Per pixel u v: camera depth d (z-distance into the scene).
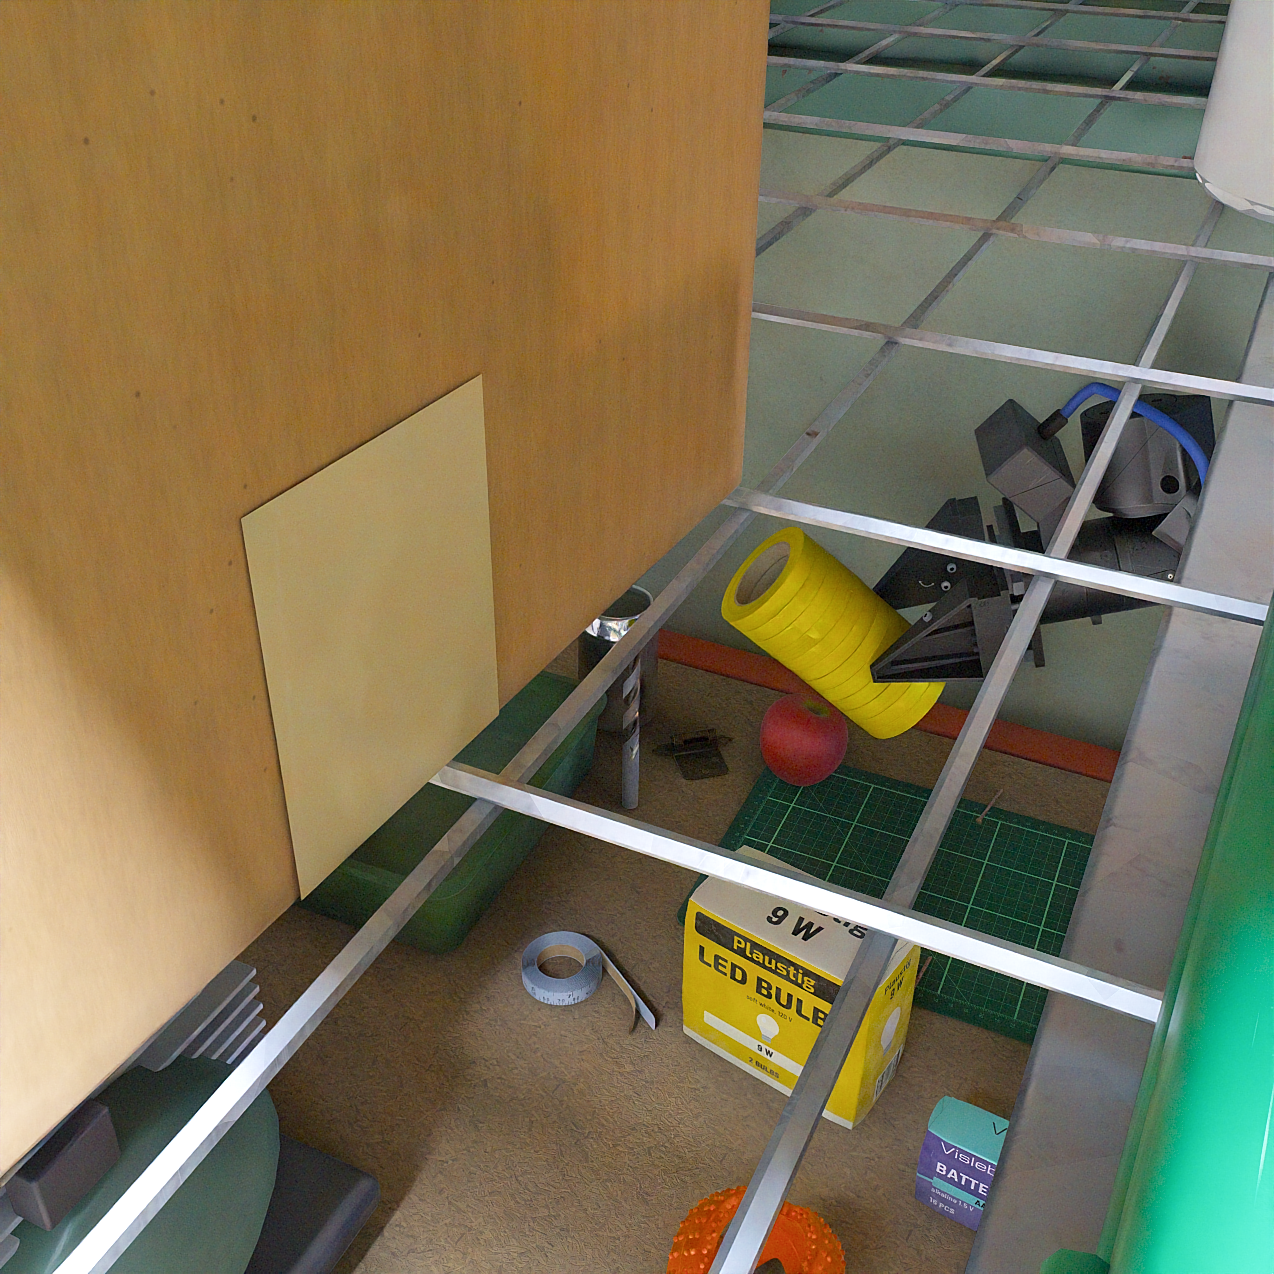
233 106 0.140
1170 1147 0.075
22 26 0.117
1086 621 1.162
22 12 0.117
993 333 1.077
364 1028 0.898
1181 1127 0.075
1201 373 1.025
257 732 0.170
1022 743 1.154
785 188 1.093
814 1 0.927
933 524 0.955
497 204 0.185
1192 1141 0.073
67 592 0.138
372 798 0.197
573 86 0.193
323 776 0.184
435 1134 0.832
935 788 0.221
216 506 0.153
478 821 0.212
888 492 1.183
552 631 0.234
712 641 1.344
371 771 0.194
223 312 0.146
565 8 0.186
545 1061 0.877
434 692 0.204
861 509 1.202
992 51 0.894
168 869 0.163
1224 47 0.465
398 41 0.159
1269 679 0.115
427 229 0.173
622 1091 0.859
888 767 1.128
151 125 0.131
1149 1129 0.091
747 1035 0.854
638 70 0.208
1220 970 0.084
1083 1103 0.176
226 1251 0.651
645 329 0.234
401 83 0.161
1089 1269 0.092
